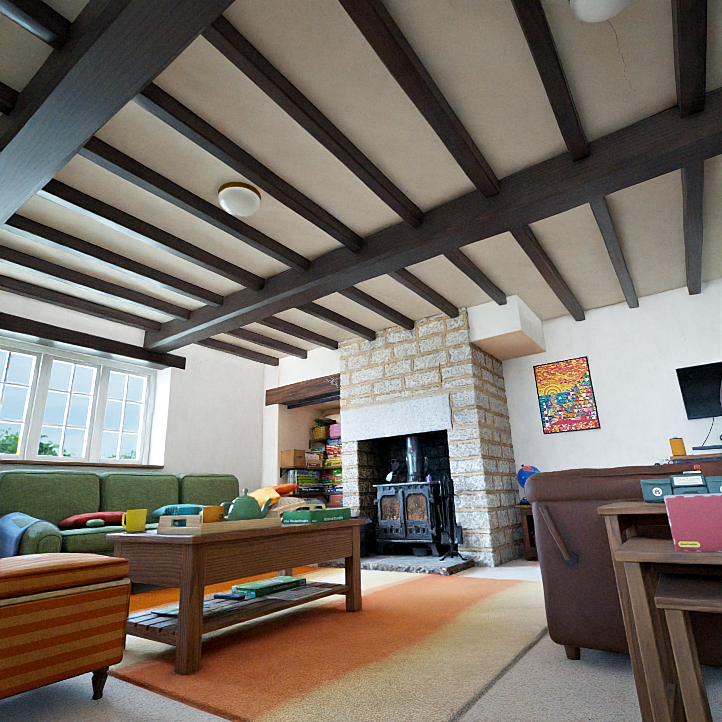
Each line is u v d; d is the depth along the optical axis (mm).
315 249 3175
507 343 4271
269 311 3647
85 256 2990
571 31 1736
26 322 3640
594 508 1583
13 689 1223
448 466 4586
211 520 1790
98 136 2138
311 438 5762
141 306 3753
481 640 1798
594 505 1585
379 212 2792
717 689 1304
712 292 3877
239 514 1926
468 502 3815
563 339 4508
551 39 1676
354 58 1809
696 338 3873
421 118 2109
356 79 1900
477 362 4221
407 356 4484
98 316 3926
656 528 1470
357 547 2446
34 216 2699
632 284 3834
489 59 1835
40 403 3844
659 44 1801
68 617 1358
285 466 5171
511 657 1600
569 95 1918
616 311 4282
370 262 2970
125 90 1661
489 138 2244
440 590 2773
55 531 2718
